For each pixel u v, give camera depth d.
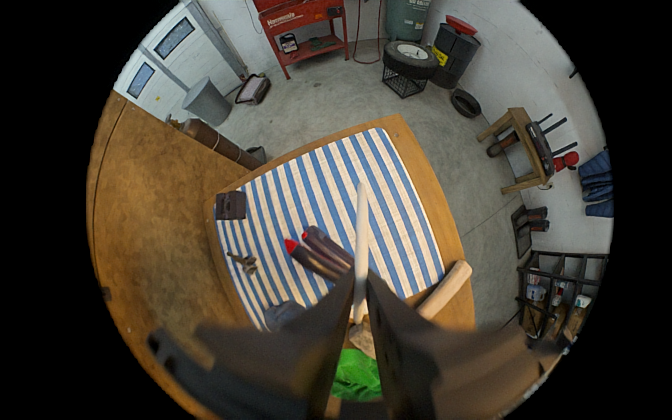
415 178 0.289
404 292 0.261
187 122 0.409
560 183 0.520
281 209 0.293
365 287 0.083
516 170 1.098
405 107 1.290
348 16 1.045
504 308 0.951
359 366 0.232
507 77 0.648
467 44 0.636
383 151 0.297
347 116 1.300
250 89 1.253
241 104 1.427
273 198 0.296
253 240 0.288
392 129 0.305
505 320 0.916
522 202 1.099
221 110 1.269
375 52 1.438
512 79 0.606
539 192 0.830
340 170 0.296
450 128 1.243
